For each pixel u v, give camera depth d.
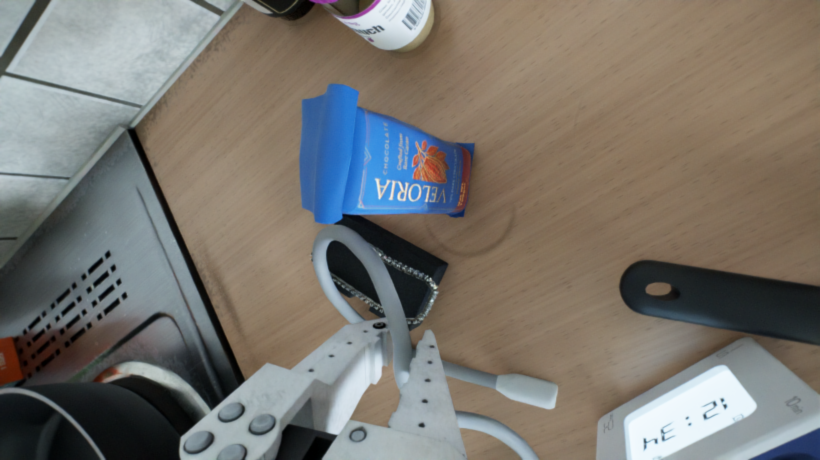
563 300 0.205
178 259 0.310
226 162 0.292
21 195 0.345
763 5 0.168
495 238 0.217
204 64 0.295
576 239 0.201
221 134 0.292
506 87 0.210
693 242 0.182
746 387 0.142
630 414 0.182
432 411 0.123
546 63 0.202
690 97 0.179
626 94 0.189
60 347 0.380
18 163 0.314
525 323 0.213
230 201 0.292
